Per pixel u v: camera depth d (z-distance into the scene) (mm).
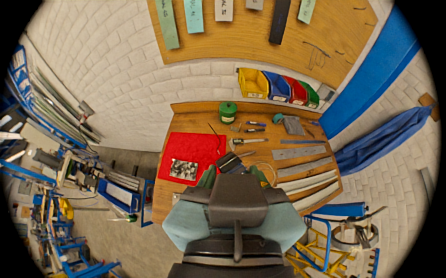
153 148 1288
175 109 582
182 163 424
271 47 252
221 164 154
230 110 477
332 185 305
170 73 387
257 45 258
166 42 222
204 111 609
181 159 443
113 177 576
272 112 592
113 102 457
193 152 463
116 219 697
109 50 158
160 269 394
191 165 420
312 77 313
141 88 430
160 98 520
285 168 395
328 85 308
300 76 349
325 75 267
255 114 599
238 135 515
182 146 480
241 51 292
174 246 680
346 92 257
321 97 371
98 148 1414
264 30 195
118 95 420
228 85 469
